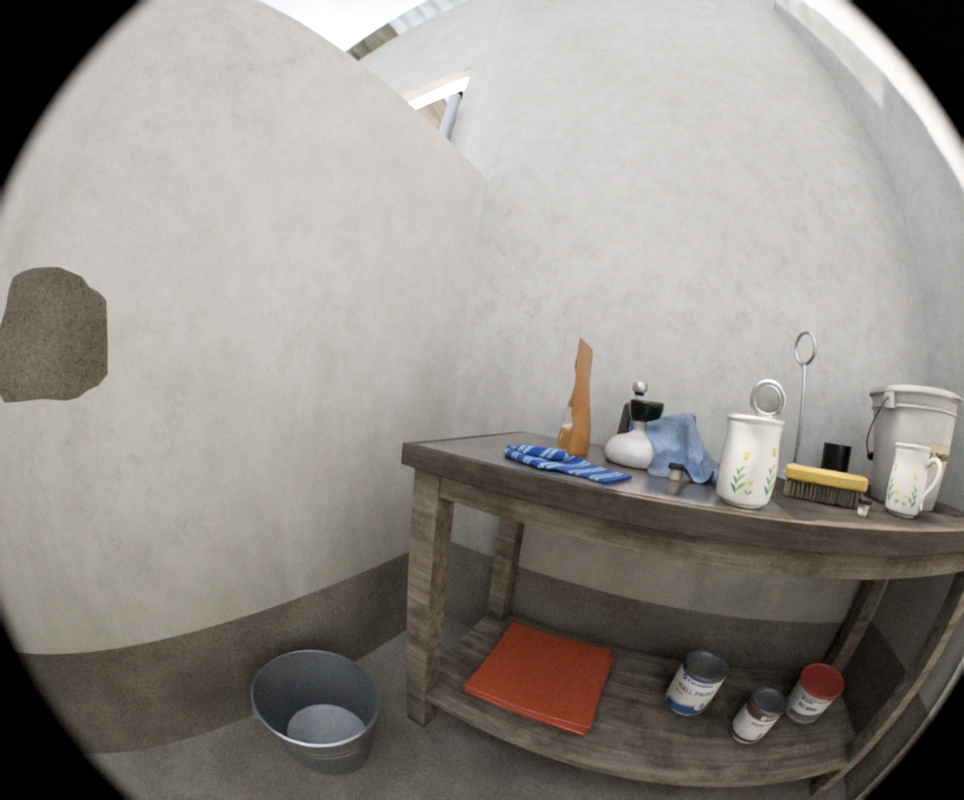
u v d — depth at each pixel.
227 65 0.248
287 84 0.389
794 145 0.556
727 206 0.720
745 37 0.501
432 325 0.997
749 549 0.336
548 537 0.981
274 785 0.263
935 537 0.130
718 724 0.430
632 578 0.848
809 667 0.417
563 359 0.976
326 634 0.714
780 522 0.295
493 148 1.115
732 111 0.652
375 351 0.813
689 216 0.783
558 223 0.986
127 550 0.291
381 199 0.727
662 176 0.813
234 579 0.496
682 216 0.793
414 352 0.944
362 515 0.831
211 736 0.302
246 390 0.524
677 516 0.363
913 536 0.164
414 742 0.544
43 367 0.146
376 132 0.645
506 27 1.108
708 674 0.516
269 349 0.557
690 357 0.799
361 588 0.836
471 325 1.134
